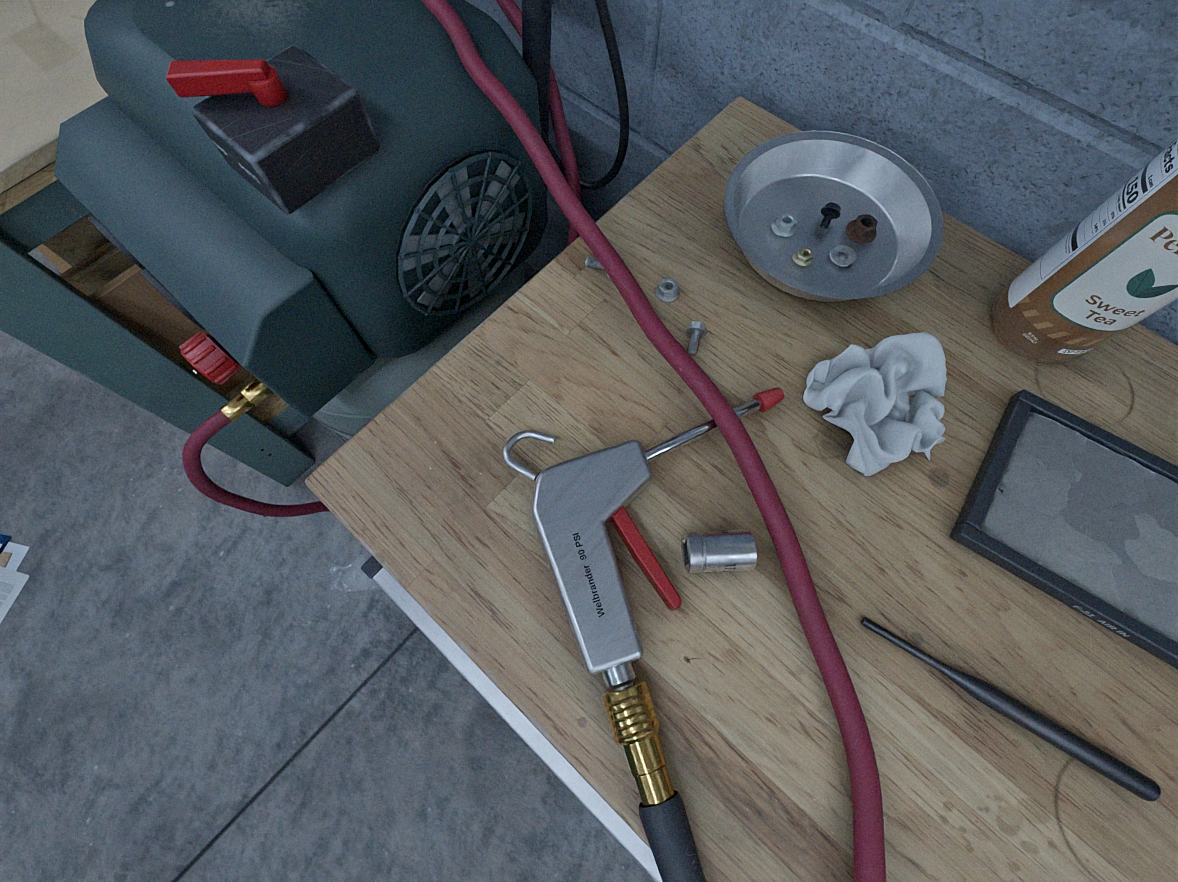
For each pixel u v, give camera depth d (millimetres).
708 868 274
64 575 1259
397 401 371
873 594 321
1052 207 396
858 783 276
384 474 352
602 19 417
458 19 400
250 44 415
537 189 528
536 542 334
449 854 1055
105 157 463
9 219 646
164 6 433
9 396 1430
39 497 1328
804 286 355
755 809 283
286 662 1185
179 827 1077
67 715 1152
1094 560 316
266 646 1197
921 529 335
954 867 273
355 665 1181
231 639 1204
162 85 408
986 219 433
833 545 332
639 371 377
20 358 1471
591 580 303
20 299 671
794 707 300
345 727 1138
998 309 375
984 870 272
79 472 1350
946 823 279
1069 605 315
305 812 1084
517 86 435
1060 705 298
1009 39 348
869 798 271
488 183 467
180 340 964
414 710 1148
